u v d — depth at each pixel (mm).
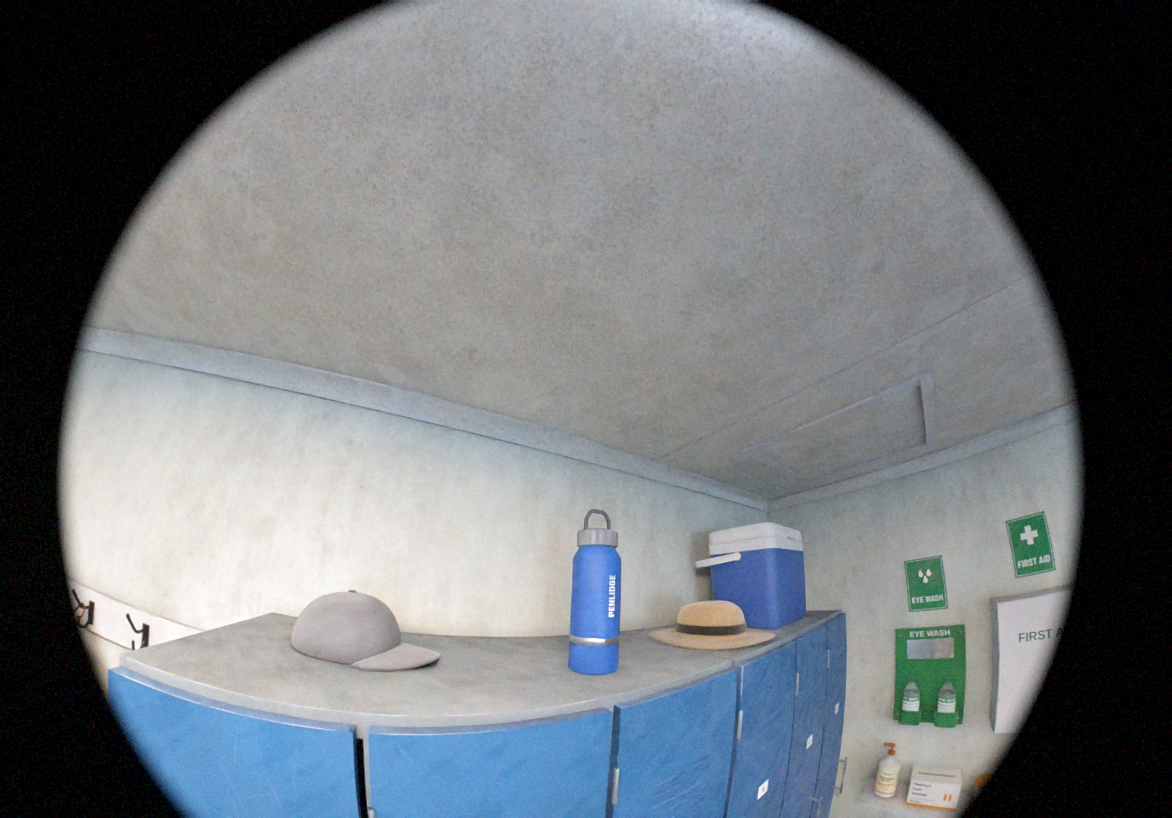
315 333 467
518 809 222
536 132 203
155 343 331
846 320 376
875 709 725
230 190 161
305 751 154
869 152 135
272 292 348
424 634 589
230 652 211
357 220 275
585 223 313
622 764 294
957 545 627
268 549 472
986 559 509
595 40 109
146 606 264
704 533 1172
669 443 920
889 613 822
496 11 79
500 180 256
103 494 233
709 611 668
